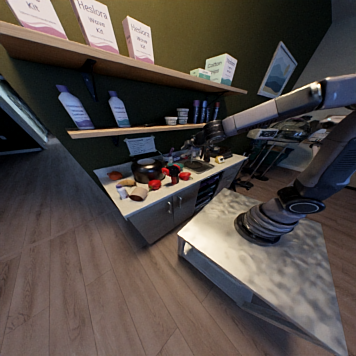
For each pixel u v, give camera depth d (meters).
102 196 1.719
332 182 0.270
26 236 1.156
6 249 1.046
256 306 0.591
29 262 0.961
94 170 0.750
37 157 3.056
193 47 0.689
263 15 0.848
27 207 1.497
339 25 1.518
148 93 0.688
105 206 1.541
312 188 0.297
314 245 0.521
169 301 0.779
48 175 2.234
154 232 0.917
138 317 0.716
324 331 0.314
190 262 0.887
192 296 0.802
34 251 1.036
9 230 1.209
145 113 0.747
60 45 0.307
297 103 0.202
